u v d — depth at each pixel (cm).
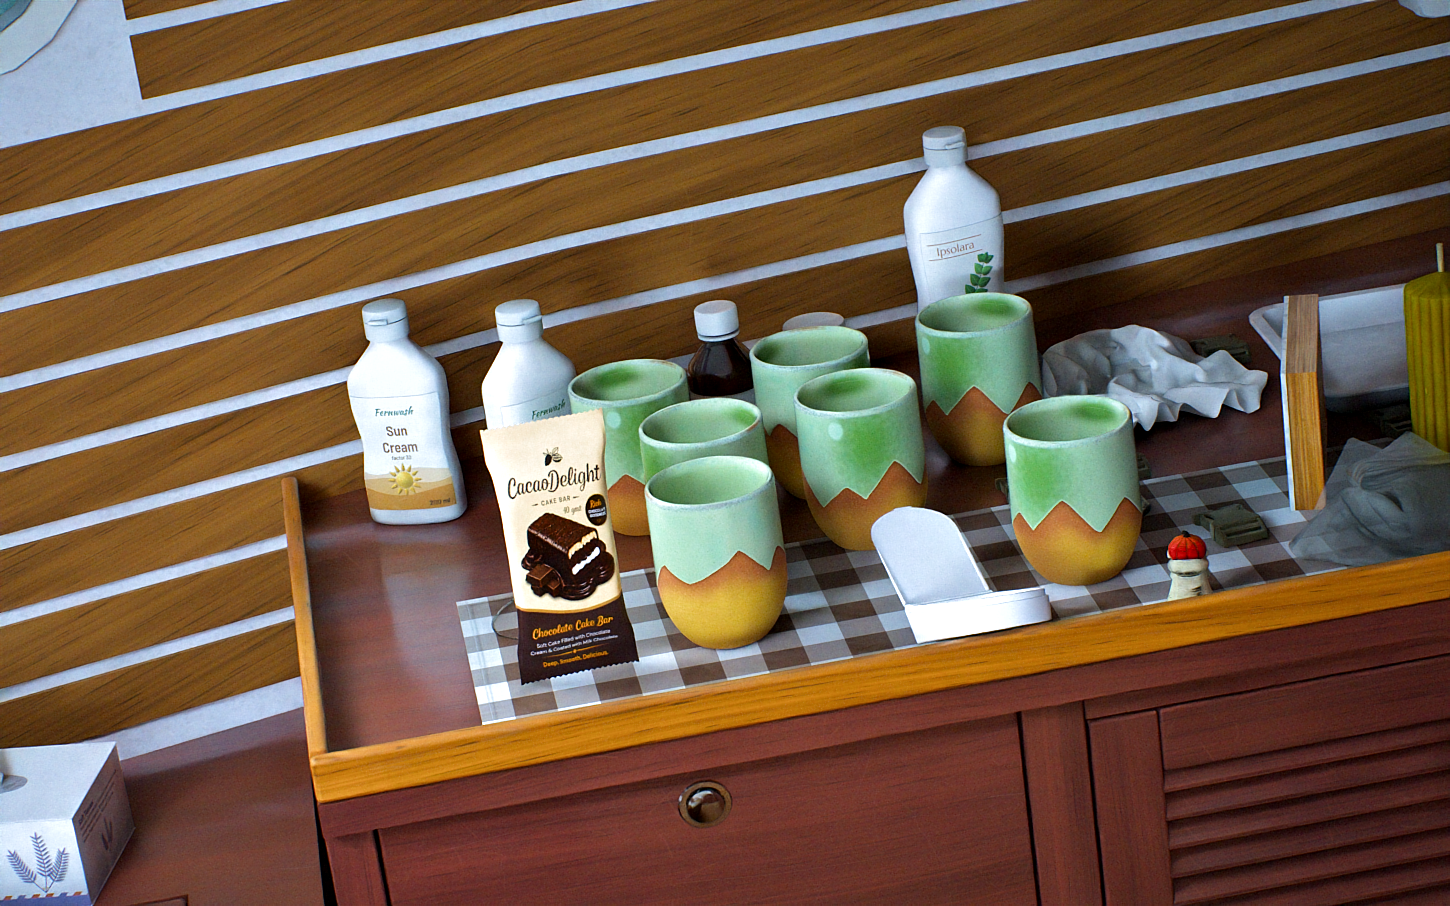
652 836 213.5
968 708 212.0
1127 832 218.6
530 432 213.8
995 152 265.0
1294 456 228.3
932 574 218.2
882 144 261.4
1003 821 216.9
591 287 258.0
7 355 241.3
